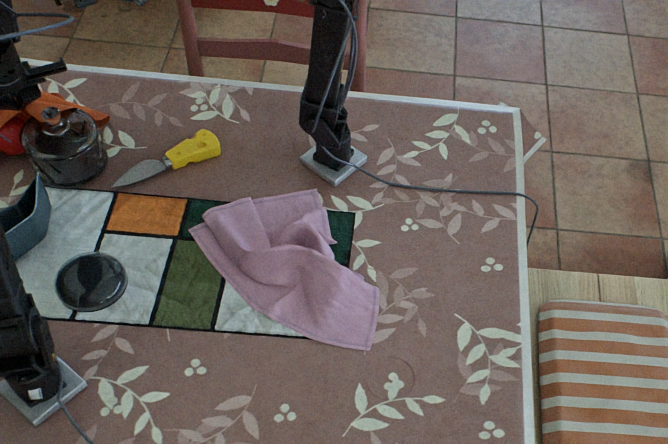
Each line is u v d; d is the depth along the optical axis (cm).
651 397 146.3
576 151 251.7
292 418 109.5
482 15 286.7
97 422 106.3
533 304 161.3
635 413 144.0
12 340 96.9
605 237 232.5
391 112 145.1
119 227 124.8
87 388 109.0
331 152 131.1
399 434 109.7
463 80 265.6
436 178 137.6
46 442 104.1
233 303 119.0
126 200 128.0
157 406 108.5
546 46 280.3
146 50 258.4
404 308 121.6
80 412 106.9
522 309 122.9
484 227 132.0
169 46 260.8
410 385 114.2
